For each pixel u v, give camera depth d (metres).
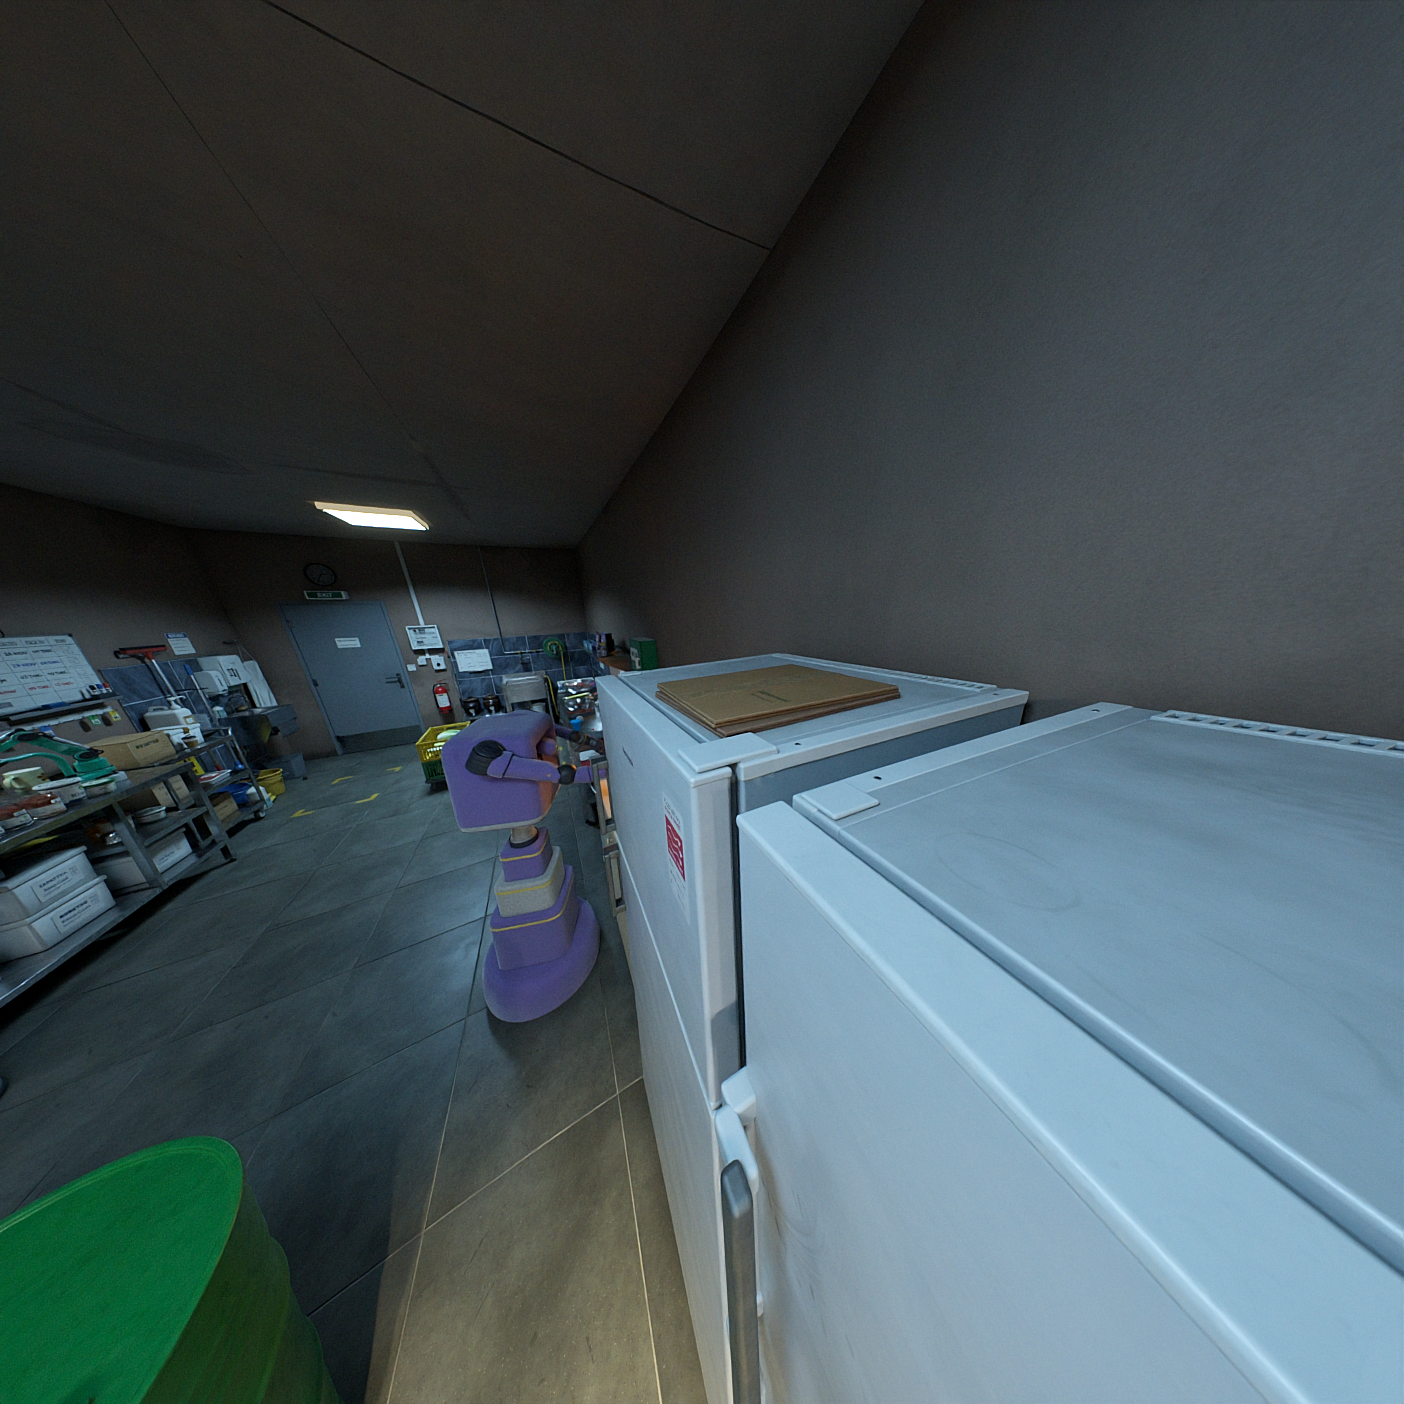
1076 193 0.576
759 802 0.443
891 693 0.637
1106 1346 0.140
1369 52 0.422
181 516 3.792
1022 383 0.635
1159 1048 0.165
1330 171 0.436
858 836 0.290
